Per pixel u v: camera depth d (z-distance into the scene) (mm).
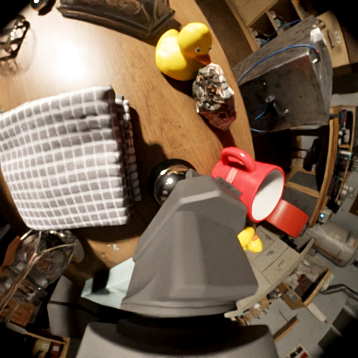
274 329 474
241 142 191
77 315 354
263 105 306
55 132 63
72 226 92
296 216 632
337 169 511
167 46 88
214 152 182
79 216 93
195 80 115
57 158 72
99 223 102
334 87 403
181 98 143
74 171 81
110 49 90
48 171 69
